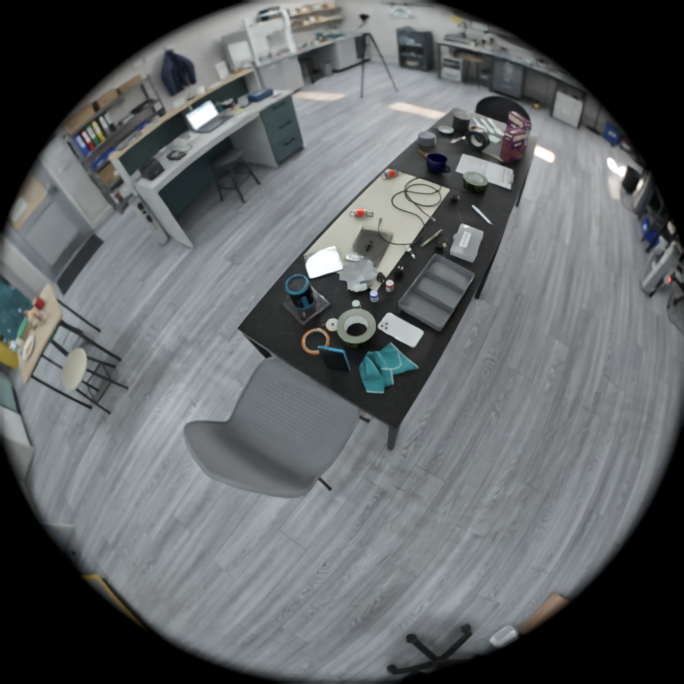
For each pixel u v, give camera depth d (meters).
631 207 2.139
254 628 1.176
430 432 1.610
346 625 1.164
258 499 1.562
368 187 1.412
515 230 2.114
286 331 1.129
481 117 1.701
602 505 1.189
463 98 3.302
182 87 2.775
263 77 3.154
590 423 1.441
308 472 1.128
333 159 2.743
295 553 1.405
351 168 2.637
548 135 2.781
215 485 1.617
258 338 1.133
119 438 1.806
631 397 1.427
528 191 2.301
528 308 1.828
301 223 2.383
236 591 1.306
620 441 1.331
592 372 1.570
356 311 1.067
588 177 2.373
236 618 1.212
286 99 2.281
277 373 1.343
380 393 0.991
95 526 1.505
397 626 1.125
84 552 1.390
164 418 1.835
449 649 0.922
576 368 1.605
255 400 1.310
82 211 2.753
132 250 2.647
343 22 3.794
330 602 1.248
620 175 2.397
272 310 1.176
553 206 2.198
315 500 1.531
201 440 0.992
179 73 2.561
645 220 1.921
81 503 1.590
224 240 2.435
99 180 2.496
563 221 2.114
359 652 1.055
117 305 2.349
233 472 0.907
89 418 1.905
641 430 1.309
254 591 1.305
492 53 2.763
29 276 2.397
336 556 1.377
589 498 1.240
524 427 1.527
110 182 2.686
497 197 1.303
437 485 1.481
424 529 1.385
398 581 1.267
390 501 1.481
